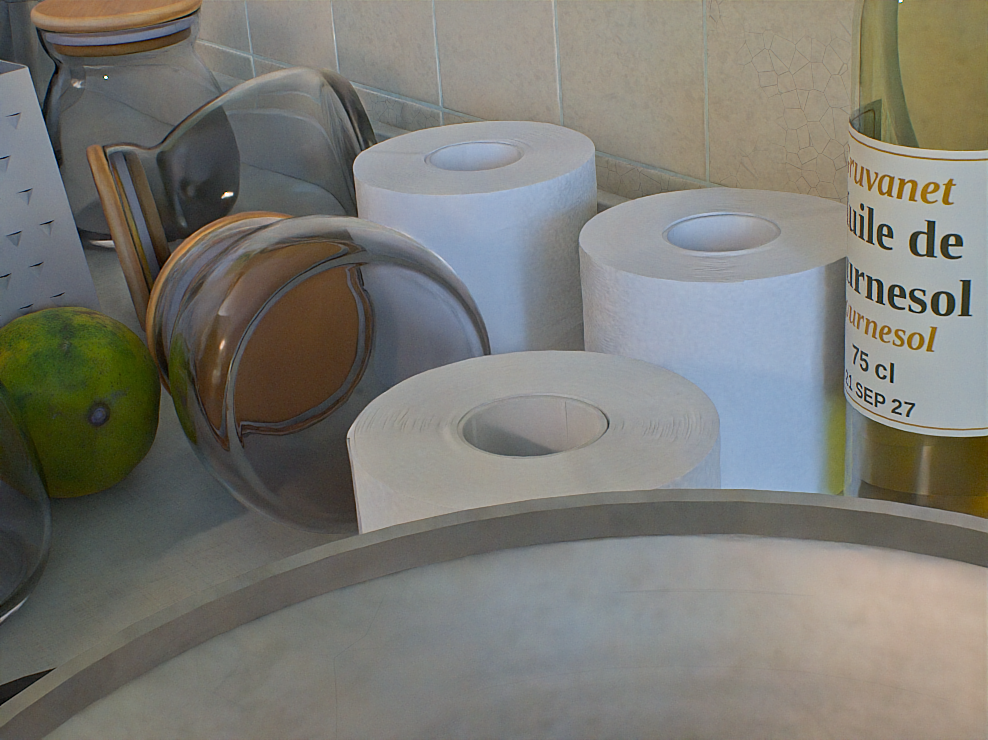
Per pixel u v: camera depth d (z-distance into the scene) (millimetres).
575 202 751
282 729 289
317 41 1068
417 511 474
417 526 294
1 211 698
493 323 751
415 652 297
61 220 719
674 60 808
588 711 310
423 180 748
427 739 305
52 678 258
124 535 674
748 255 631
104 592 634
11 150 696
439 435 510
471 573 298
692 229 677
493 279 742
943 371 569
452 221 731
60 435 667
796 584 295
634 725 312
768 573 295
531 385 538
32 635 610
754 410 629
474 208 728
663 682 308
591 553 300
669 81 815
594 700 309
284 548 655
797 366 627
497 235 734
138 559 656
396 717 300
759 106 772
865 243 573
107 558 658
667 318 620
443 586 296
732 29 770
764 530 296
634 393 527
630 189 864
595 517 299
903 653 292
